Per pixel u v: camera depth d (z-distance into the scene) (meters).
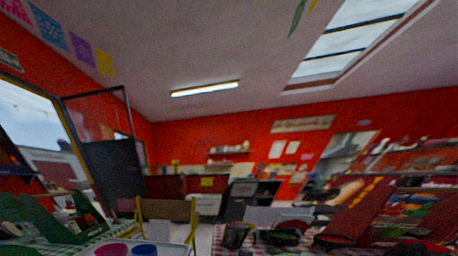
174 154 4.311
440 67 2.068
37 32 1.435
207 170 4.419
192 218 0.665
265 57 1.812
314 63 2.223
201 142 3.945
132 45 1.602
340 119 3.088
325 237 0.508
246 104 3.015
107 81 2.188
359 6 1.472
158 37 1.517
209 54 1.746
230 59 1.830
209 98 2.743
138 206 0.698
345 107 2.958
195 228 0.661
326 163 6.130
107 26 1.394
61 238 0.577
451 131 2.824
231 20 1.368
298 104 3.072
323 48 1.958
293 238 0.507
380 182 2.056
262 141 3.638
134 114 3.154
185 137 3.947
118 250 0.484
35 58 1.502
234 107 3.135
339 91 2.617
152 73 2.043
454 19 1.410
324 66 2.291
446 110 2.713
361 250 0.497
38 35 1.465
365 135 4.609
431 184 1.554
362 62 1.962
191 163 4.382
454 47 1.734
